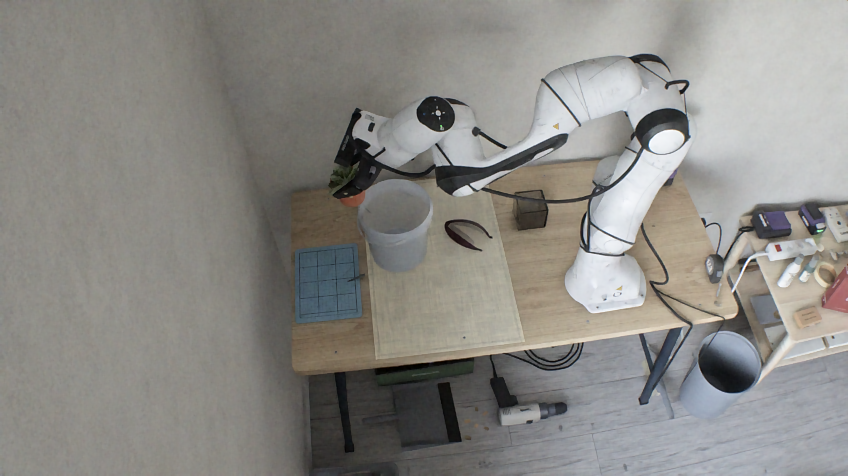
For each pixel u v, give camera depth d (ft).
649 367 7.278
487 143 6.377
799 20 5.381
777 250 7.214
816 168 7.217
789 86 6.077
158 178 3.529
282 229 7.067
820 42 5.606
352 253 6.033
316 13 4.987
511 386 8.016
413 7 5.050
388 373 7.820
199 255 4.209
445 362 8.068
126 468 2.584
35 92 2.134
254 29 5.025
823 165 7.183
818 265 7.125
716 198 7.485
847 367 7.820
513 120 6.165
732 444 7.359
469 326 5.547
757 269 8.295
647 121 3.753
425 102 3.803
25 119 2.055
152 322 3.201
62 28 2.362
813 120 6.519
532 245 6.023
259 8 4.874
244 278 5.472
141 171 3.263
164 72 3.752
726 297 5.599
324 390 8.073
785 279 6.935
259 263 6.185
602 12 5.241
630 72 3.669
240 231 5.516
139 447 2.773
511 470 7.379
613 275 5.363
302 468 7.013
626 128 6.395
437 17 5.152
